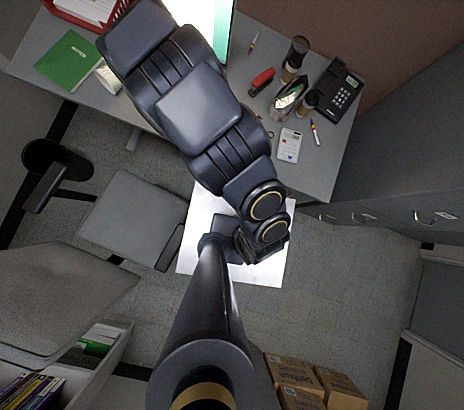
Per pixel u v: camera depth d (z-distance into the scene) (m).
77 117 1.255
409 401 1.397
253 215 0.158
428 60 0.670
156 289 1.279
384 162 0.722
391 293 1.607
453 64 0.591
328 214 1.231
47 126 1.118
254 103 0.708
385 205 0.741
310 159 0.736
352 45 0.706
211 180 0.119
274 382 1.131
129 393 1.048
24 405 0.686
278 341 1.408
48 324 0.398
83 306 0.481
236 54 0.707
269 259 0.654
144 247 0.850
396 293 1.616
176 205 0.893
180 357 0.071
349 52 0.733
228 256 0.440
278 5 0.664
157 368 0.070
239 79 0.703
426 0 0.534
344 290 1.530
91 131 1.265
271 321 1.408
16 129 0.973
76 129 1.250
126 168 1.290
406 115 0.700
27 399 0.705
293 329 1.434
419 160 0.587
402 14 0.579
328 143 0.755
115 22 0.112
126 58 0.102
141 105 0.099
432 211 0.647
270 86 0.724
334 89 0.719
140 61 0.103
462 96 0.531
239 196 0.140
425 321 1.525
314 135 0.746
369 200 0.747
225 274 0.174
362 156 0.863
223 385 0.067
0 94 0.865
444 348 1.366
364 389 1.510
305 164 0.731
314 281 1.488
